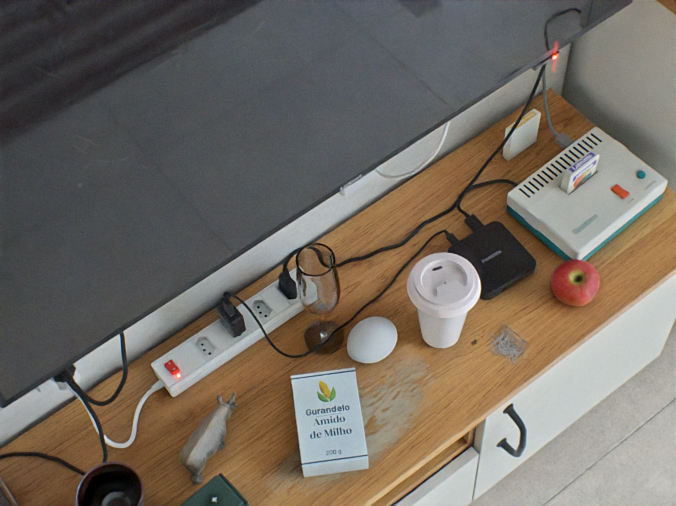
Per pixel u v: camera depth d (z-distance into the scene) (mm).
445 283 1612
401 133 1358
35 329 1160
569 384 1818
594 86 1880
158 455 1576
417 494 1731
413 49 1249
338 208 1759
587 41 1827
